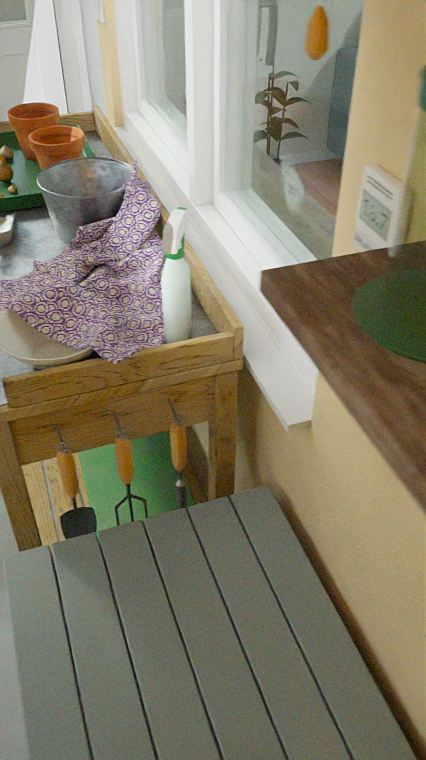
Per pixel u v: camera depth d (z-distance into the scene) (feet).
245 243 4.578
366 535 3.215
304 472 3.827
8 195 5.548
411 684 3.093
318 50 2.006
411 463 1.313
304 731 3.073
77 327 3.919
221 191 4.898
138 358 3.649
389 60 2.248
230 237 4.709
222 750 3.013
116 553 3.815
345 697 3.190
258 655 3.351
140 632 3.446
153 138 6.148
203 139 4.779
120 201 4.759
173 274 3.691
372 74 2.359
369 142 2.469
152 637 3.425
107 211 4.730
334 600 3.805
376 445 1.425
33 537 4.294
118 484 5.576
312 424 3.562
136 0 5.978
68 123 6.579
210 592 3.622
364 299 1.723
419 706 3.063
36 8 9.068
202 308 4.297
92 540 3.884
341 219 2.792
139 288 4.275
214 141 4.739
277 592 3.621
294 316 1.704
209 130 4.753
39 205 5.387
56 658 3.341
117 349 3.642
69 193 5.162
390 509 2.924
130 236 4.678
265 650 3.371
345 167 2.671
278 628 3.461
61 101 9.892
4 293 4.411
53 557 3.873
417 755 3.194
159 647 3.384
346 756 2.991
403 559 2.908
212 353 3.801
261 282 1.871
